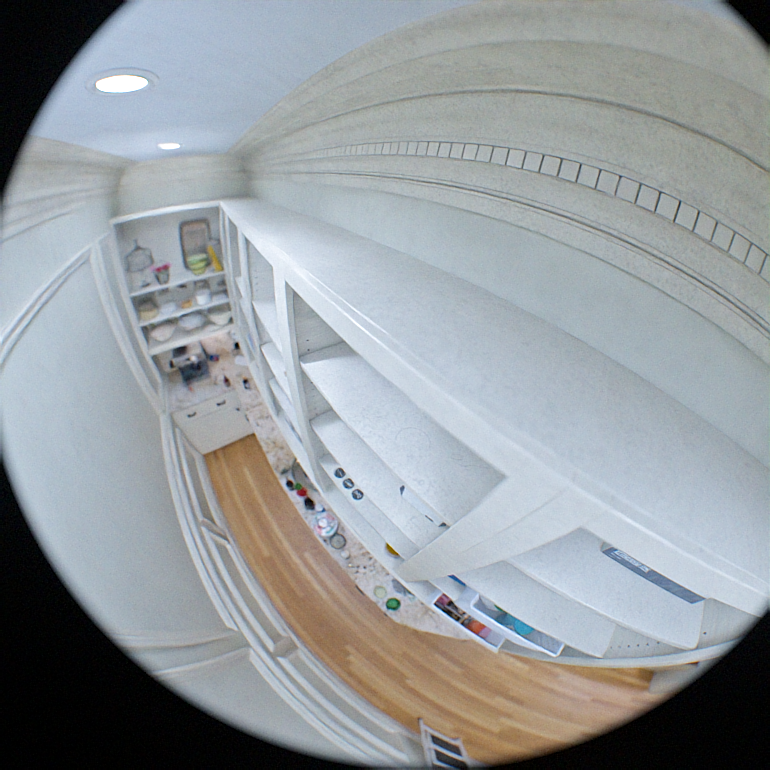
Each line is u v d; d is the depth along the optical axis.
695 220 0.191
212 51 0.128
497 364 0.284
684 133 0.132
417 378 0.247
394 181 0.570
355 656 0.800
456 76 0.254
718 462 0.163
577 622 0.265
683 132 0.132
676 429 0.222
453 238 0.526
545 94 0.223
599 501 0.141
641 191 0.227
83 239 0.448
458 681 0.662
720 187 0.136
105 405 0.529
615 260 0.314
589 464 0.173
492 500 0.222
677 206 0.206
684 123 0.123
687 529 0.099
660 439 0.204
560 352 0.343
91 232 0.522
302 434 0.816
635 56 0.086
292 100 0.391
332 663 0.692
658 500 0.134
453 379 0.247
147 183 0.973
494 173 0.392
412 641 1.006
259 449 2.303
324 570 1.444
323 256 0.497
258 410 1.839
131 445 0.645
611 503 0.138
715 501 0.115
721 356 0.220
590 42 0.093
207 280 1.821
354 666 0.712
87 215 0.452
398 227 0.627
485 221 0.464
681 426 0.228
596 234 0.320
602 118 0.196
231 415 2.029
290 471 1.484
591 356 0.354
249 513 1.655
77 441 0.255
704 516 0.105
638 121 0.167
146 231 1.150
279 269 0.471
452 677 0.700
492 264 0.483
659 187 0.205
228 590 0.669
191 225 1.470
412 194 0.547
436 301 0.404
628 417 0.235
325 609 1.125
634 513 0.127
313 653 0.721
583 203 0.315
